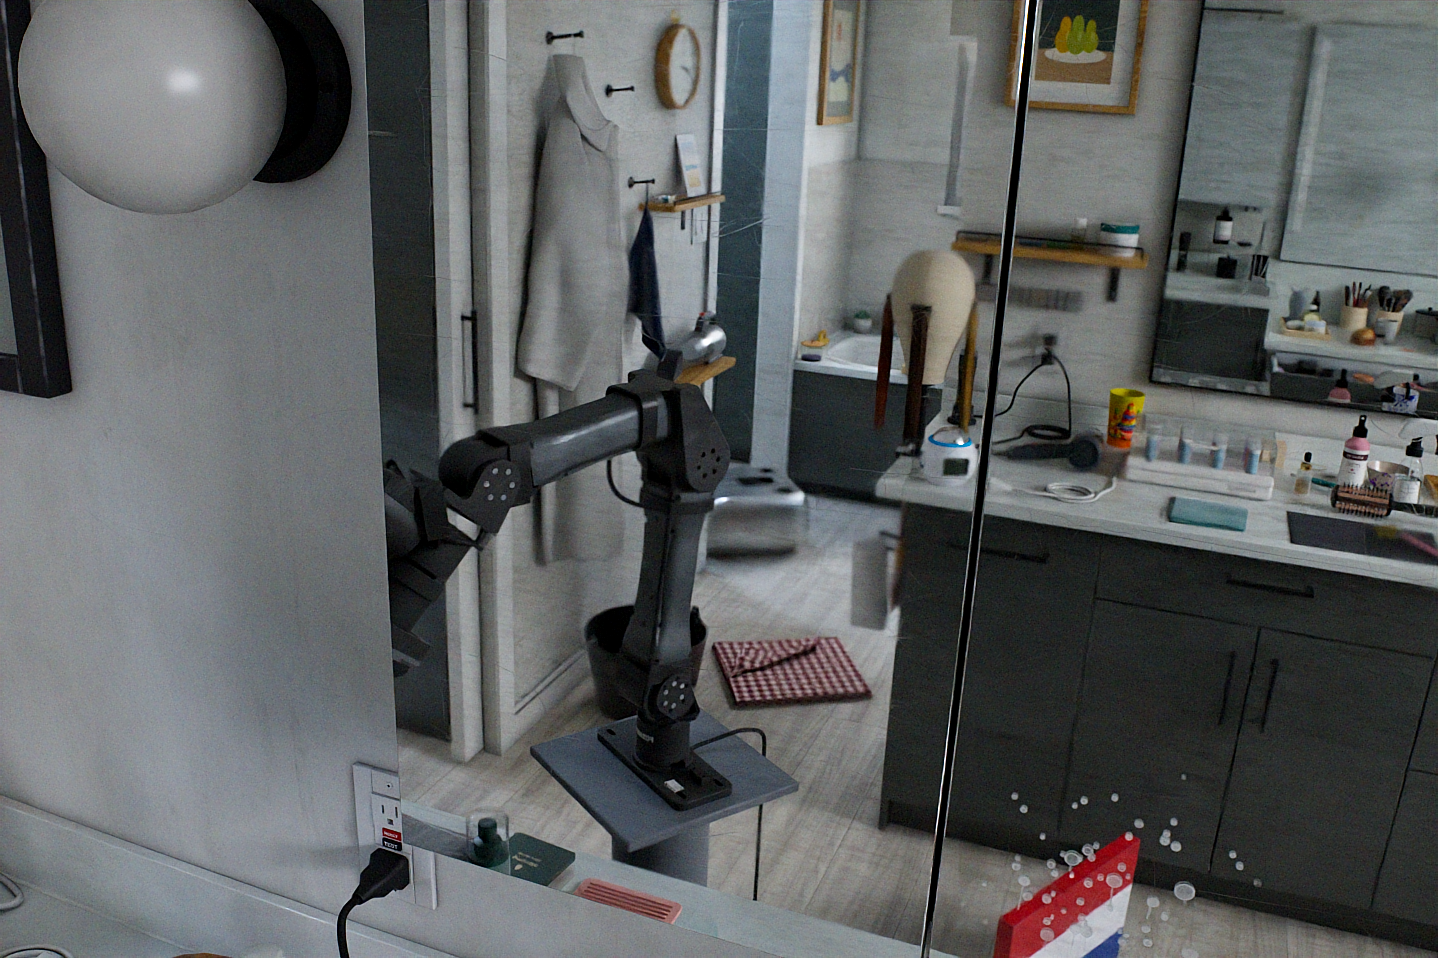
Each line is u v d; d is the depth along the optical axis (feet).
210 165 2.277
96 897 3.691
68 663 3.477
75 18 2.125
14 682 3.601
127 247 2.947
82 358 3.110
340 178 2.663
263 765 3.286
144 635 3.318
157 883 3.552
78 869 3.684
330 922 3.318
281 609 3.094
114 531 3.246
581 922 3.020
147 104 2.152
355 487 2.891
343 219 2.690
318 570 3.009
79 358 3.114
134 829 3.582
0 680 3.624
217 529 3.099
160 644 3.304
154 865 3.532
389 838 3.156
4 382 3.128
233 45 2.230
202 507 3.097
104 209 2.941
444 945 3.225
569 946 3.058
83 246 3.001
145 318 2.990
